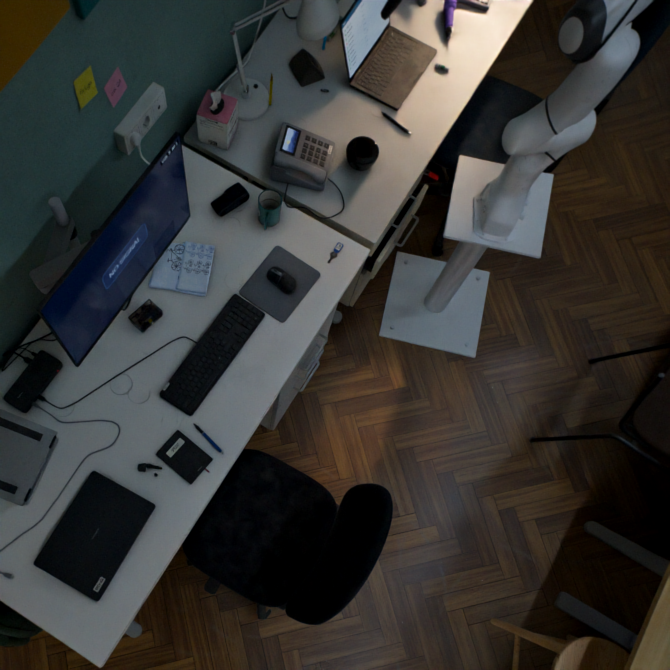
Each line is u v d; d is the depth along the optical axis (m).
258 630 2.475
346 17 2.120
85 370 1.970
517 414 2.753
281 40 2.338
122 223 1.599
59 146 1.719
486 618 2.517
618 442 2.734
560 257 2.970
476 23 2.379
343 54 2.331
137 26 1.758
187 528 1.848
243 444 1.923
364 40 2.254
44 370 1.937
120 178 2.078
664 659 1.787
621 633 2.489
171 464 1.886
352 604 2.514
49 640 2.441
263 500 2.117
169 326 2.020
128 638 2.452
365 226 2.142
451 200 2.176
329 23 1.898
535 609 2.533
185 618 2.478
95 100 1.754
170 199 1.771
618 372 2.822
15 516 1.841
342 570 1.623
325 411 2.729
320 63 2.317
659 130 3.162
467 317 2.857
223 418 1.943
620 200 3.059
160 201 1.722
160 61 1.935
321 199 2.165
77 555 1.798
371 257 2.458
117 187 2.090
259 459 2.158
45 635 2.445
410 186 2.190
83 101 1.701
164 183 1.687
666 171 3.104
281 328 2.031
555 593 2.553
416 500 2.636
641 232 3.015
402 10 2.388
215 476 1.893
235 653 2.449
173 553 1.827
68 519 1.824
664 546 2.585
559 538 2.614
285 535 2.086
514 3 2.402
